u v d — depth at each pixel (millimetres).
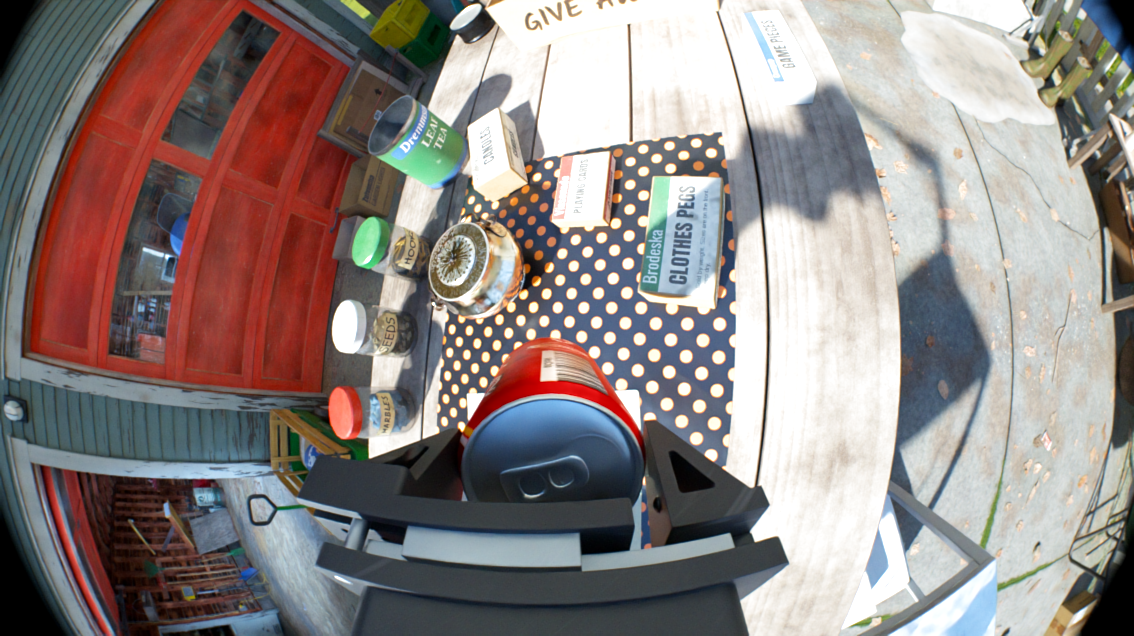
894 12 838
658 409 331
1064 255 373
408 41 2006
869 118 906
